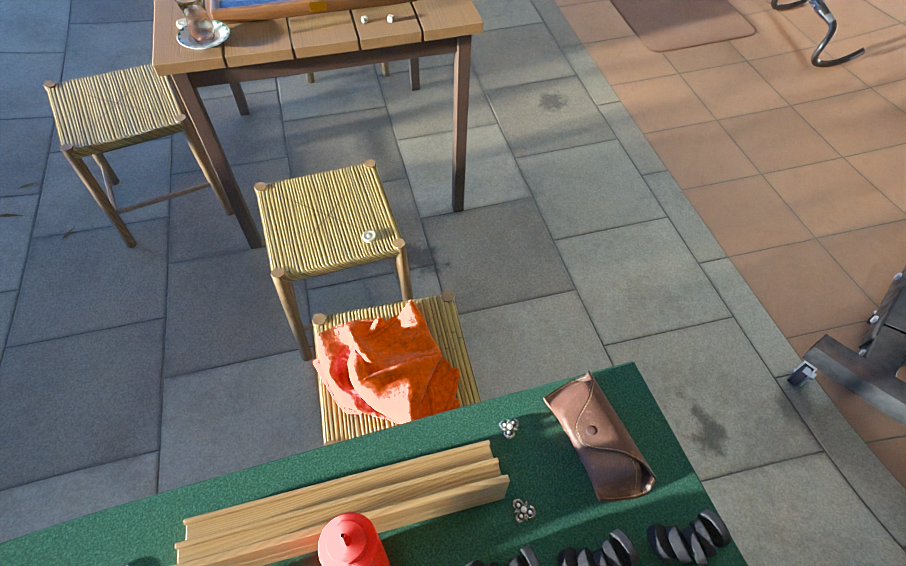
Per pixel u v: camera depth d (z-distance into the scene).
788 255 1.732
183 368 1.507
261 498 0.690
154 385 1.479
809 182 1.910
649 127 2.079
